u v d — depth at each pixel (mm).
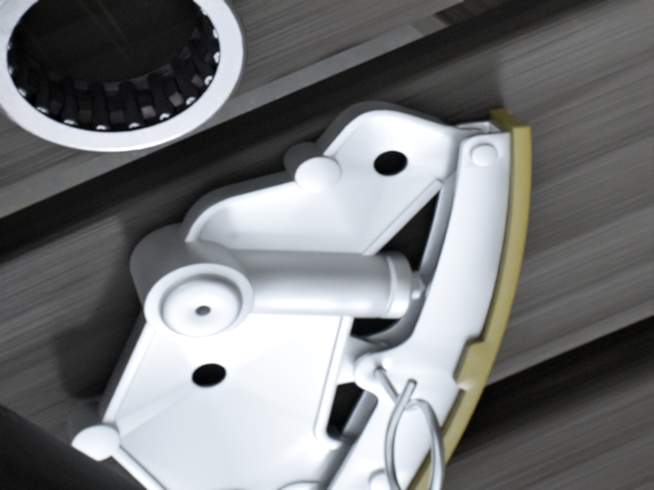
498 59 206
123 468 219
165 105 179
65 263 206
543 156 213
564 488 233
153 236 202
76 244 205
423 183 204
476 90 207
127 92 189
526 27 207
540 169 213
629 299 224
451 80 206
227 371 208
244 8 197
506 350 223
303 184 197
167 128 174
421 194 204
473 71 206
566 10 207
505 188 204
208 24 177
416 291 207
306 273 199
